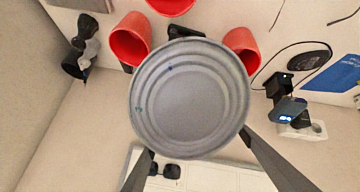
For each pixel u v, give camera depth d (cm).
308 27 30.0
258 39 34.2
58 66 44.3
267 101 51.8
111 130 45.0
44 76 40.3
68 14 36.5
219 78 9.5
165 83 9.5
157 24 34.9
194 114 10.6
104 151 42.4
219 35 34.9
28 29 34.3
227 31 33.6
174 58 8.9
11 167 35.7
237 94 10.0
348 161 44.4
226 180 39.4
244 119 10.8
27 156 39.3
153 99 10.0
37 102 39.6
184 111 10.5
